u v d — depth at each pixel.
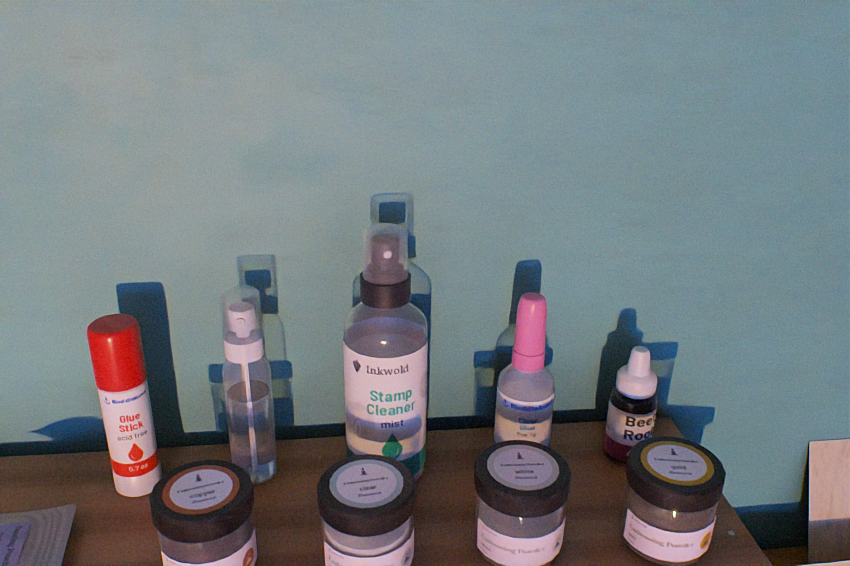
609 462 0.447
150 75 0.379
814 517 0.532
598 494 0.422
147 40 0.372
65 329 0.429
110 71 0.376
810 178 0.445
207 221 0.413
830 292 0.480
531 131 0.414
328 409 0.471
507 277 0.448
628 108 0.415
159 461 0.422
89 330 0.377
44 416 0.450
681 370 0.491
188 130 0.392
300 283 0.434
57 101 0.378
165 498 0.346
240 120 0.393
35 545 0.363
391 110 0.400
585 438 0.466
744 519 0.551
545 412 0.421
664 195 0.439
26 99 0.376
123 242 0.412
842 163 0.444
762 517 0.553
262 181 0.407
